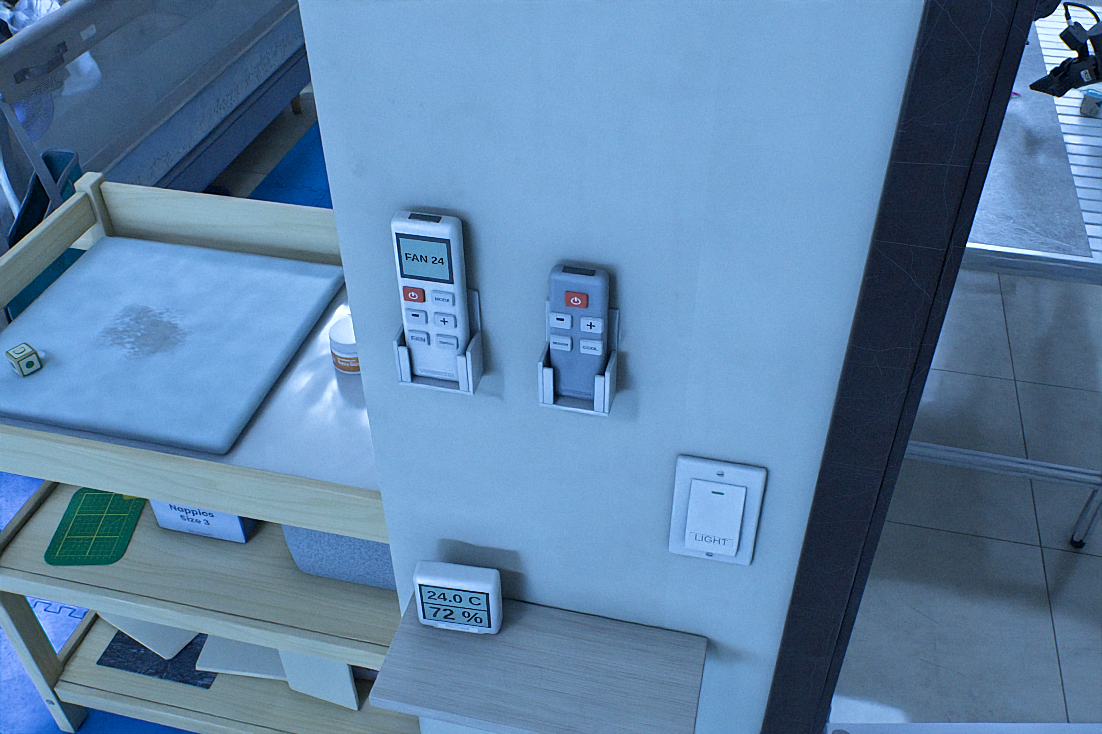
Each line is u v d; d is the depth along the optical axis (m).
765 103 0.650
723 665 1.028
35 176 2.421
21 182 2.378
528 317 0.806
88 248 1.894
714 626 0.992
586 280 0.745
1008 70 0.596
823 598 0.912
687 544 0.905
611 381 0.796
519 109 0.694
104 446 1.407
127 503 1.798
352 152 0.748
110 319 1.641
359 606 1.626
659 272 0.750
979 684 2.074
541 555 0.987
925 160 0.636
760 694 1.044
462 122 0.711
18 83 2.405
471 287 0.801
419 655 0.991
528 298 0.794
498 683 0.967
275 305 1.664
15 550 1.722
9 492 2.501
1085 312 3.020
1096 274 1.914
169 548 1.722
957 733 1.055
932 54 0.595
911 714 2.025
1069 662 2.111
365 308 0.841
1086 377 2.797
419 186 0.753
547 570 1.000
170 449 1.451
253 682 1.902
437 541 1.012
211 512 1.680
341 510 1.355
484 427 0.895
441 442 0.921
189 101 3.098
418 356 0.828
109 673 1.920
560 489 0.922
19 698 2.064
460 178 0.740
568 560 0.982
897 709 2.033
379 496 1.329
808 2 0.605
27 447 1.436
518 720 0.937
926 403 2.723
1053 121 2.325
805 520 0.873
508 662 0.984
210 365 1.549
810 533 0.864
